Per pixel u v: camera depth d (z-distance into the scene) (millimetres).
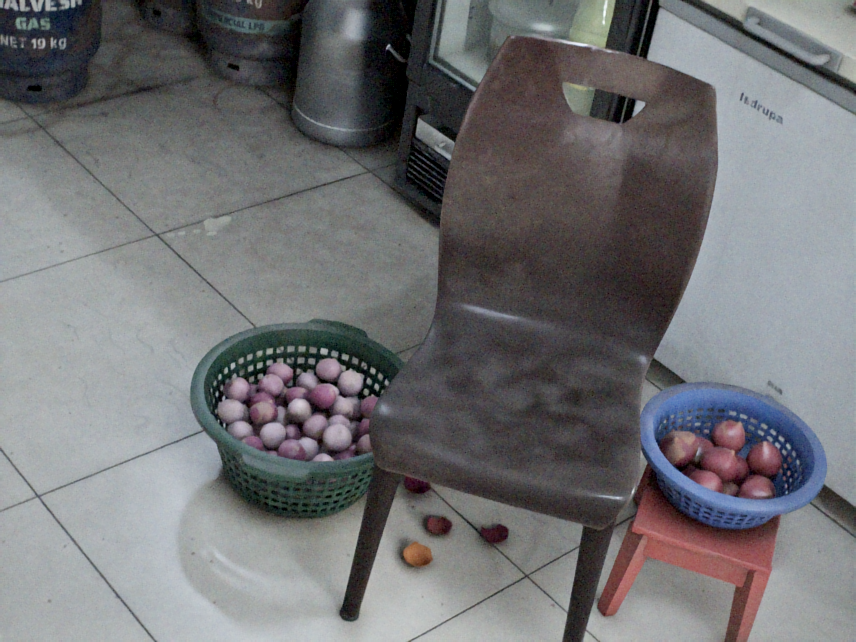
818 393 2524
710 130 2052
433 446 1995
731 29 2424
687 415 2365
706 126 2054
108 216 3081
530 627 2290
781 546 2538
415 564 2362
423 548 2385
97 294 2845
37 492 2367
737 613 2251
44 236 2982
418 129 3139
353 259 3087
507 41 2078
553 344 2231
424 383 2100
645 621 2338
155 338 2757
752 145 2469
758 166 2473
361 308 2943
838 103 2302
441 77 2994
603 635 2299
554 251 2211
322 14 3325
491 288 2245
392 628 2245
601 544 2055
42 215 3046
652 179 2112
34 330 2720
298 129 3515
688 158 2077
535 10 2967
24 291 2816
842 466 2531
